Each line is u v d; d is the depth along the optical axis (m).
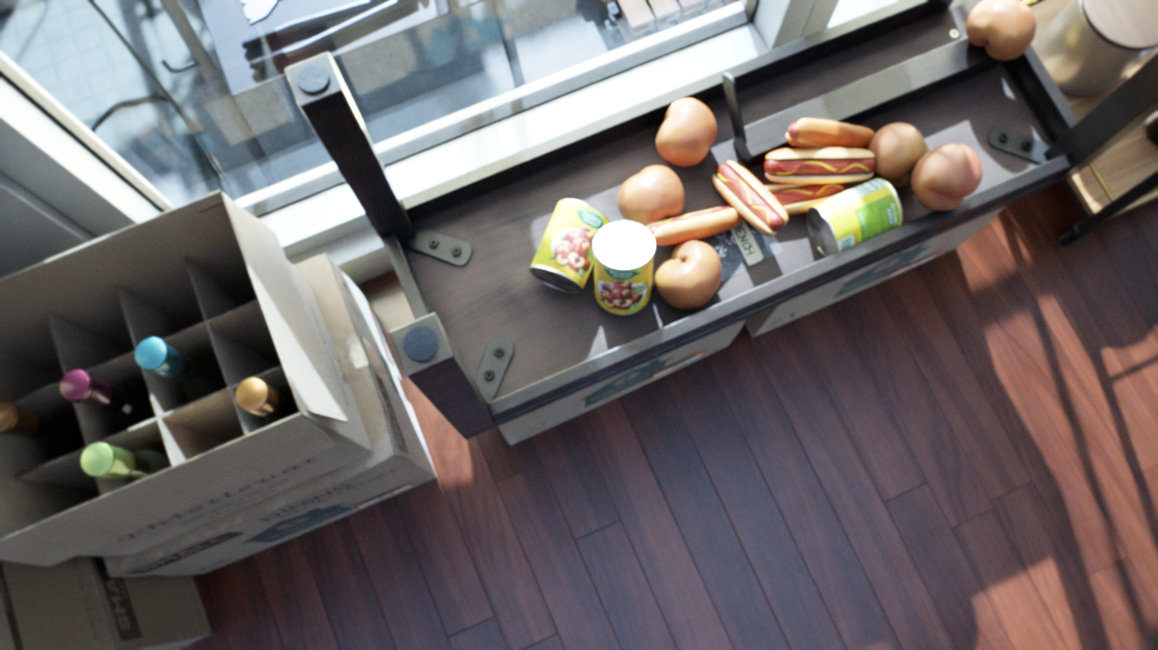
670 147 1.238
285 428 0.911
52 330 1.028
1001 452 1.540
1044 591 1.483
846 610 1.476
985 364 1.578
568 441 1.545
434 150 1.488
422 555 1.498
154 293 1.105
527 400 1.163
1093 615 1.473
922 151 1.217
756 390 1.567
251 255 0.960
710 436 1.547
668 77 1.522
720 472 1.532
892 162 1.218
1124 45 1.391
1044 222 1.644
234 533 1.240
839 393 1.566
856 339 1.589
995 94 1.327
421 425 1.552
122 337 1.181
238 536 1.274
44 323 1.057
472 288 1.252
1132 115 1.110
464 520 1.512
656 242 1.192
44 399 1.036
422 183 1.474
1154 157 1.520
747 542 1.503
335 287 1.279
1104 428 1.550
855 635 1.466
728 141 1.307
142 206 1.246
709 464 1.535
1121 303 1.606
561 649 1.461
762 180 1.292
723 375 1.573
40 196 1.054
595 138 1.273
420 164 1.482
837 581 1.488
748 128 1.263
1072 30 1.450
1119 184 1.507
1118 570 1.491
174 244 1.015
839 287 1.463
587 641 1.464
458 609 1.477
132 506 0.926
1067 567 1.492
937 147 1.189
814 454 1.539
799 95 1.326
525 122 1.501
